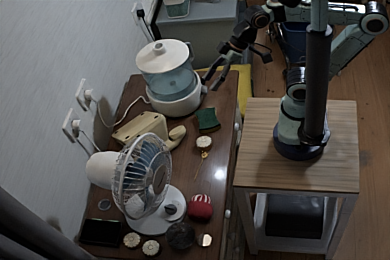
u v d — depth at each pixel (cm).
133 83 153.4
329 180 117.6
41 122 102.9
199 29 188.0
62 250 79.9
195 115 135.7
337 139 125.9
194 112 134.8
